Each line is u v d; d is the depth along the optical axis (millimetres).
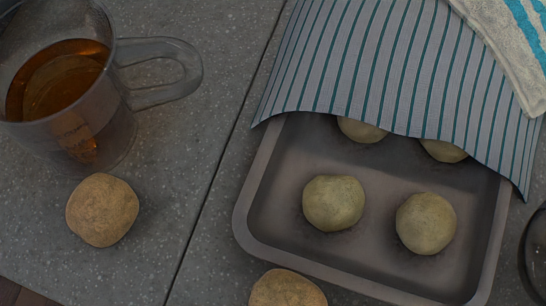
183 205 384
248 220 361
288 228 376
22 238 372
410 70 384
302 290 314
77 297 355
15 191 387
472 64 384
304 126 407
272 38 443
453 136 358
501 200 365
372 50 386
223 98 419
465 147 360
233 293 359
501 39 399
